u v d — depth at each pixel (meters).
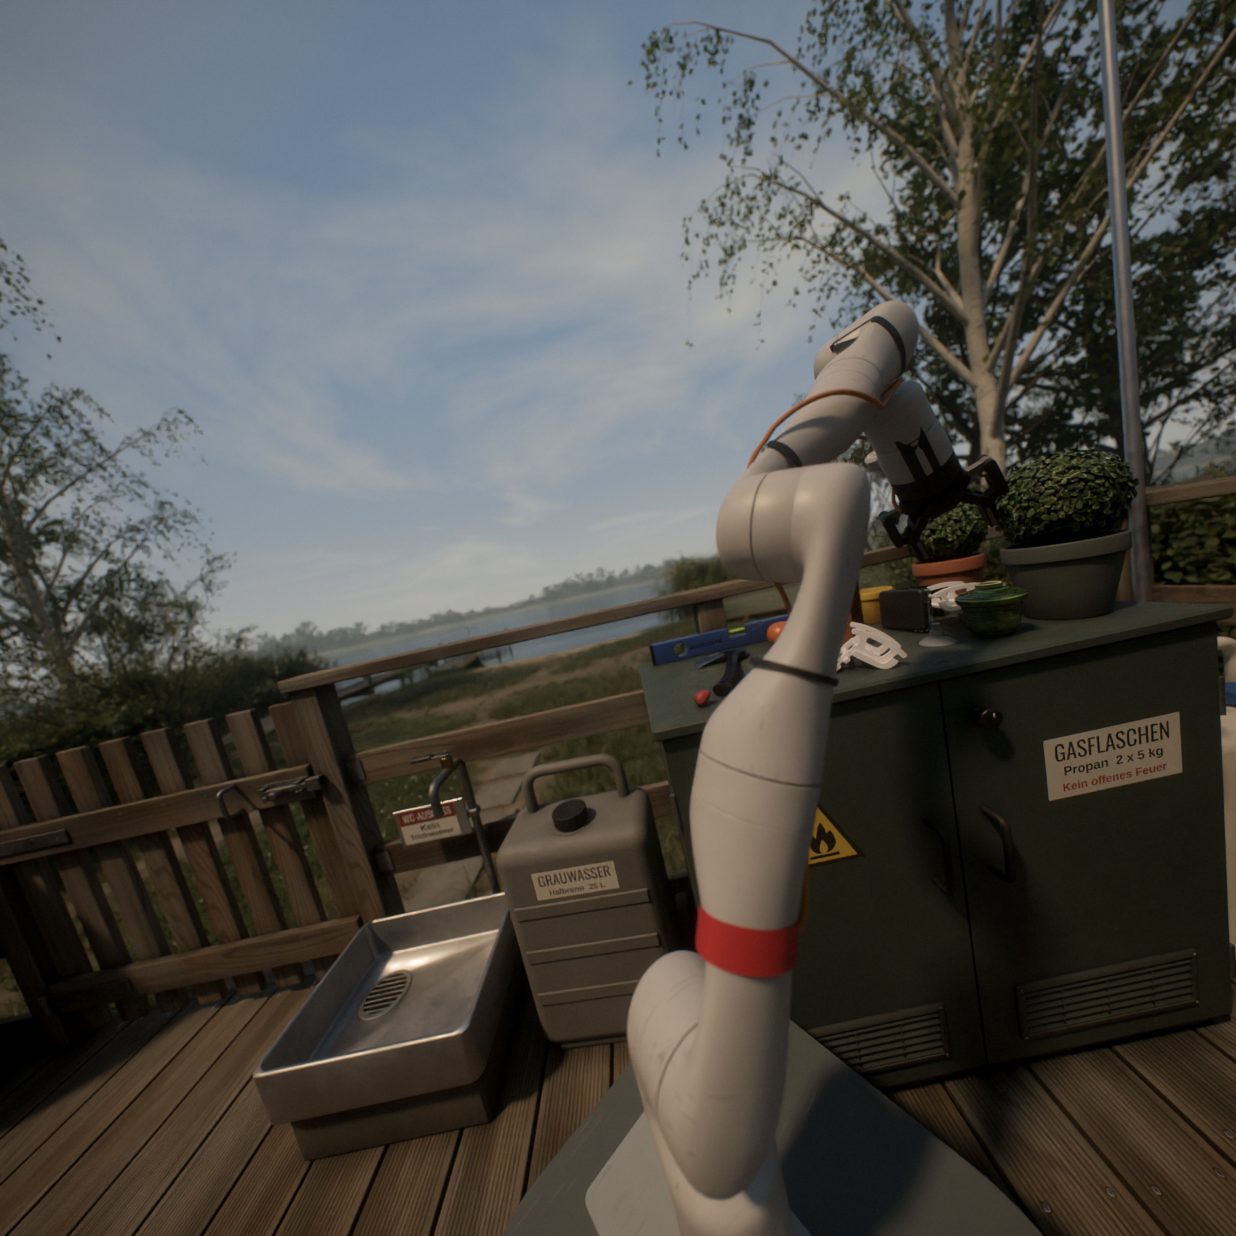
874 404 0.368
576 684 6.250
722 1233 0.266
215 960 1.069
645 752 3.316
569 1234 0.406
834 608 0.268
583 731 1.040
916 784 0.584
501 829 1.067
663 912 0.780
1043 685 0.570
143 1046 1.057
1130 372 0.894
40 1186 0.793
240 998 1.138
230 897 1.080
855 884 0.600
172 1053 1.015
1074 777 0.587
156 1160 0.794
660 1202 0.407
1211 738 0.585
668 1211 0.400
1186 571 2.149
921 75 4.455
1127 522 0.983
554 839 0.780
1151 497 0.917
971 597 0.632
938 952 0.617
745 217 5.128
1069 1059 0.657
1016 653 0.555
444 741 1.036
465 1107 0.731
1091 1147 0.566
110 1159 0.813
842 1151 0.421
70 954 1.082
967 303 5.350
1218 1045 0.637
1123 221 0.856
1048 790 0.589
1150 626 0.553
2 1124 0.930
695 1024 0.275
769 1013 0.253
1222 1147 0.542
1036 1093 0.628
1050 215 8.235
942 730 0.575
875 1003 0.625
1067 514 0.593
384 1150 0.735
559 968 0.792
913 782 0.583
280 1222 0.672
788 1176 0.412
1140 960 0.623
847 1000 0.623
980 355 5.382
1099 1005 0.633
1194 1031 0.664
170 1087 0.931
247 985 1.104
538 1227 0.415
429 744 1.036
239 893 2.491
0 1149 0.877
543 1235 0.409
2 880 1.037
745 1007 0.248
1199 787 0.594
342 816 1.029
